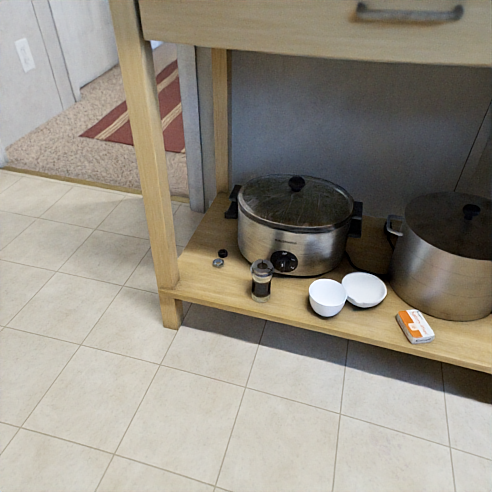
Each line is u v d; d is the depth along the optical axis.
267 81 1.285
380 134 1.284
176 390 1.075
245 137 1.414
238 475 0.927
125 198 1.723
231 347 1.172
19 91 2.058
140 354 1.156
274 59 1.243
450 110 1.196
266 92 1.305
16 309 1.281
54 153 1.995
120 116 2.301
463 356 0.962
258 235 1.088
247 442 0.978
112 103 2.440
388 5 0.612
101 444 0.979
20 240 1.521
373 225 1.321
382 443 0.980
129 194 1.745
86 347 1.175
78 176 1.849
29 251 1.477
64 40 2.273
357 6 0.622
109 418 1.023
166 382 1.092
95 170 1.889
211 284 1.127
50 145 2.054
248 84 1.307
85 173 1.866
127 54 0.762
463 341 0.993
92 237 1.535
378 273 1.159
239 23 0.678
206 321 1.241
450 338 0.998
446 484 0.923
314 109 1.294
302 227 1.029
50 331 1.218
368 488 0.912
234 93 1.336
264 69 1.267
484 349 0.977
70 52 2.443
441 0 0.594
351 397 1.062
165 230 0.992
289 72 1.252
